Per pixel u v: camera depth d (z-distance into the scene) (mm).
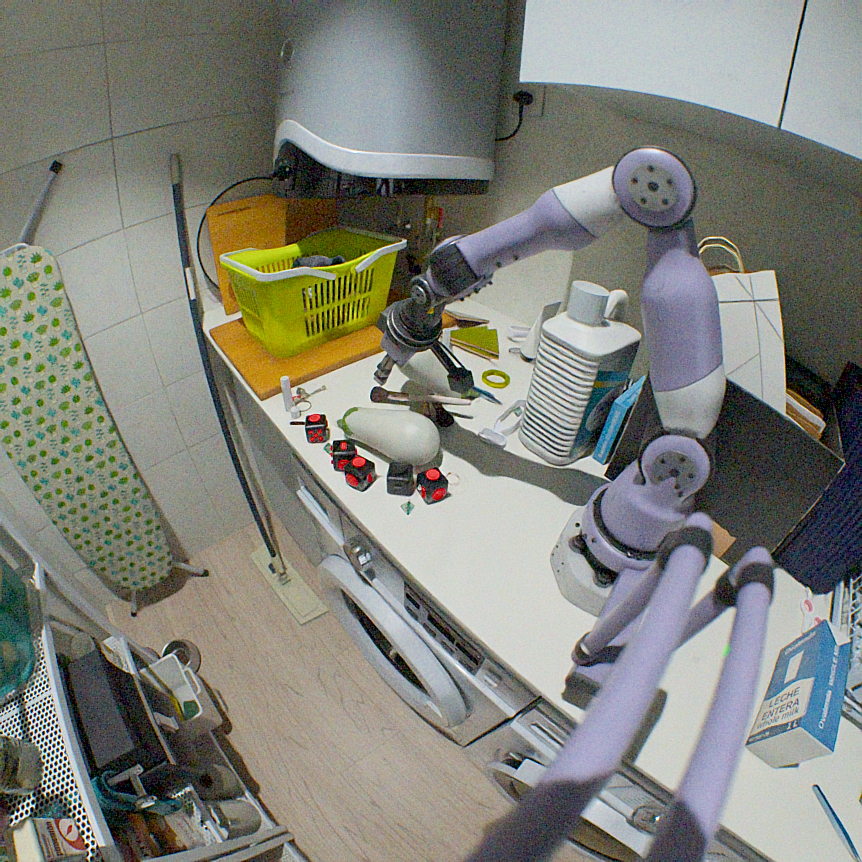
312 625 1264
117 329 808
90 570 1030
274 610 1286
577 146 647
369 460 543
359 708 1054
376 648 958
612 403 590
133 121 524
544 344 526
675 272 234
